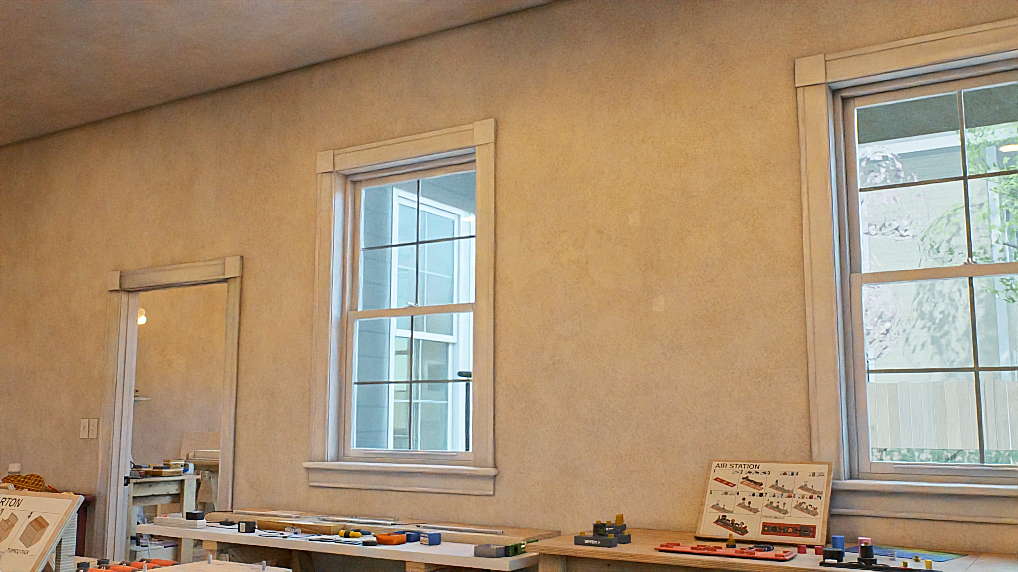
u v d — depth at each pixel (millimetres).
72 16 4402
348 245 4823
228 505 4921
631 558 3024
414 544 3708
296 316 4850
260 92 5193
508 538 3639
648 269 3836
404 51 4671
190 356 10788
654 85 3919
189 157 5449
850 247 3537
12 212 6360
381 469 4379
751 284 3602
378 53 4762
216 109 5372
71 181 6041
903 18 3418
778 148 3608
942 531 3157
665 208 3828
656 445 3729
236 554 4130
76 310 5852
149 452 10970
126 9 4325
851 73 3485
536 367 4061
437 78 4539
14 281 6251
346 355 4753
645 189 3885
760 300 3576
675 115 3852
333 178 4811
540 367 4050
